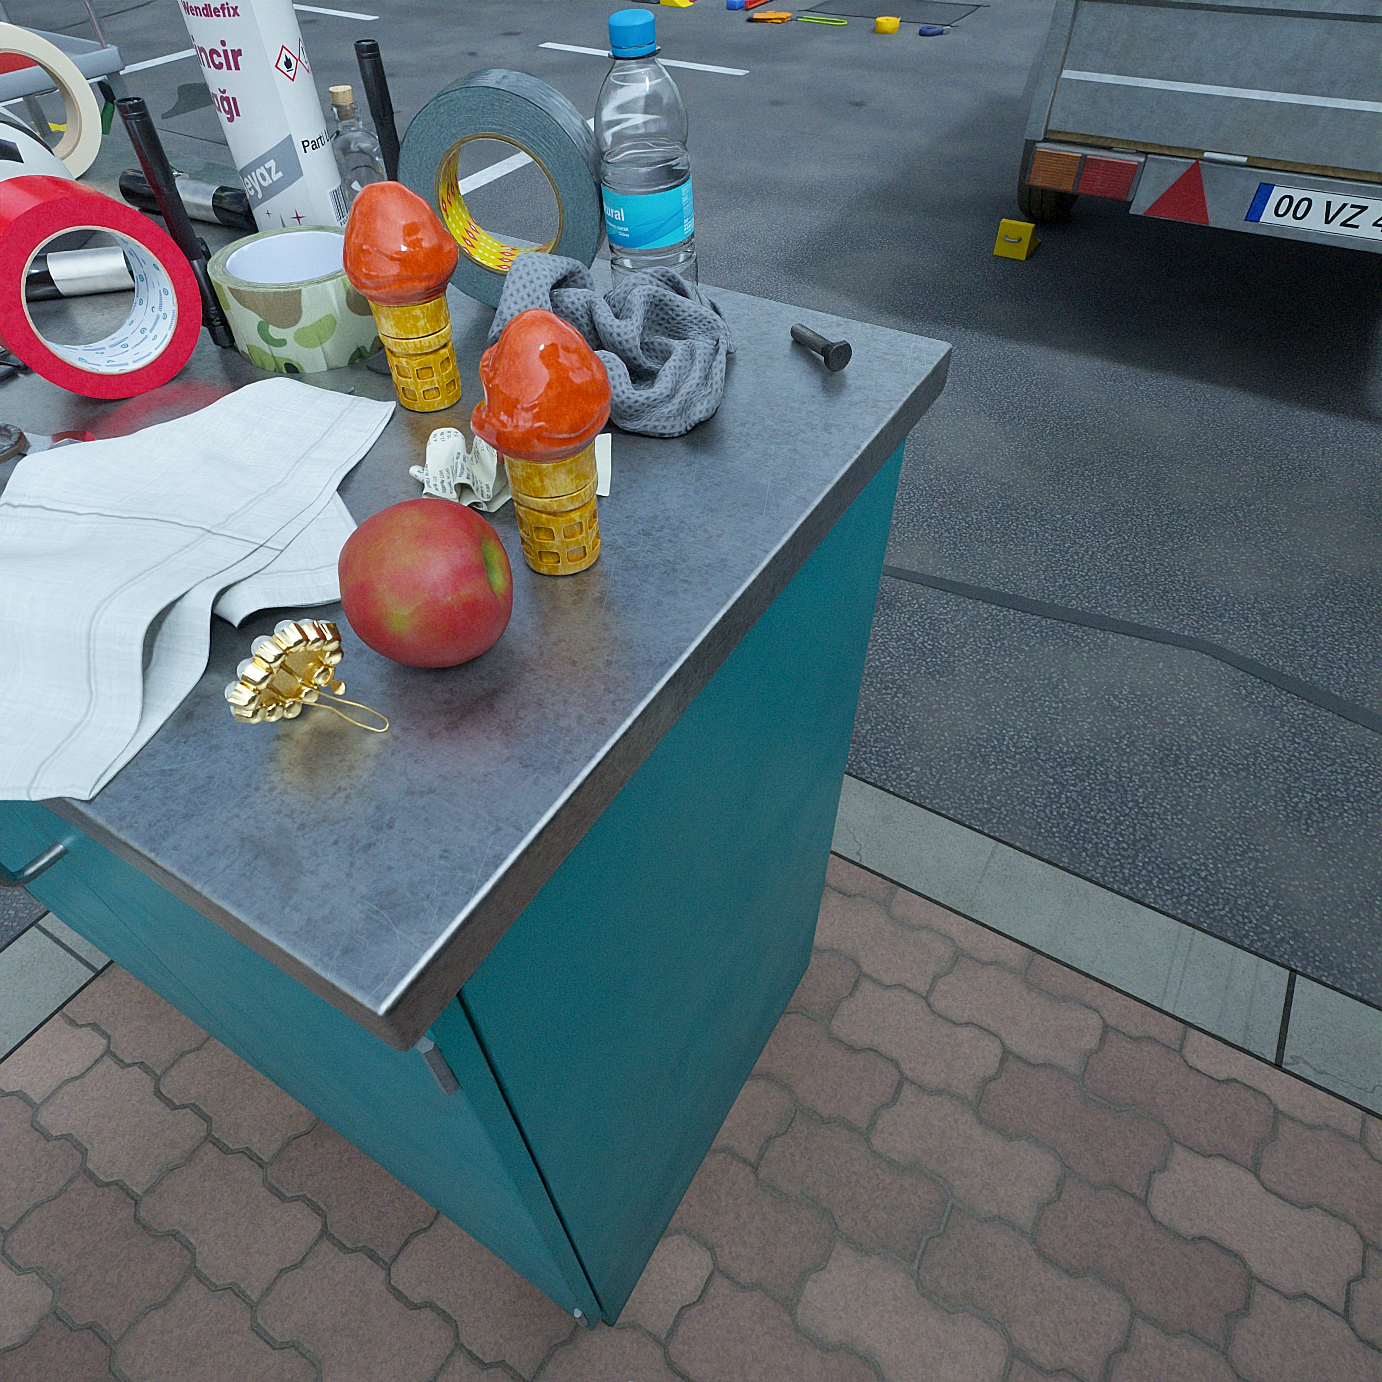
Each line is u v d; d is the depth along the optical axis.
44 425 0.534
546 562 0.427
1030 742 1.511
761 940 0.886
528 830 0.334
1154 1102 1.121
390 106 0.604
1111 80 1.920
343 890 0.318
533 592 0.425
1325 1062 1.151
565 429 0.366
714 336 0.556
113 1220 1.057
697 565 0.436
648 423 0.508
